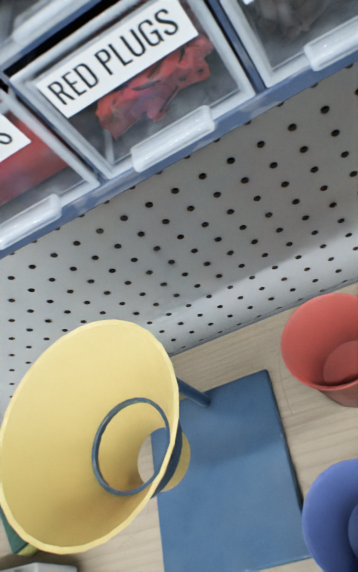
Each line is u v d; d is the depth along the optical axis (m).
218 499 0.514
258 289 0.547
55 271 0.478
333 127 0.388
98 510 0.375
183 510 0.527
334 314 0.484
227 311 0.574
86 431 0.429
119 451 0.438
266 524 0.480
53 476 0.400
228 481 0.517
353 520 0.449
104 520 0.355
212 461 0.535
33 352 0.588
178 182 0.410
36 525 0.357
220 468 0.527
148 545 0.538
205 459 0.540
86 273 0.487
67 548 0.328
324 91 0.361
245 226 0.463
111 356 0.414
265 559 0.467
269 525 0.479
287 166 0.413
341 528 0.437
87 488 0.401
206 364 0.600
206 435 0.551
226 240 0.475
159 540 0.535
